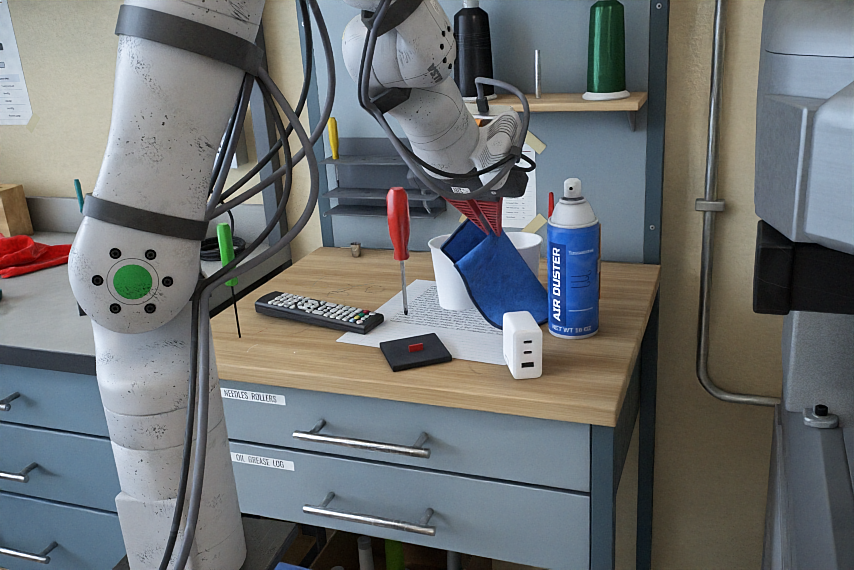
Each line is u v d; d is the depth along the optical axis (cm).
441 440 102.2
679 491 150.3
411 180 99.0
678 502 151.2
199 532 68.8
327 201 150.1
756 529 147.6
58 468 130.4
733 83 124.2
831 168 47.0
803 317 88.4
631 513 155.4
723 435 143.7
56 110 170.1
